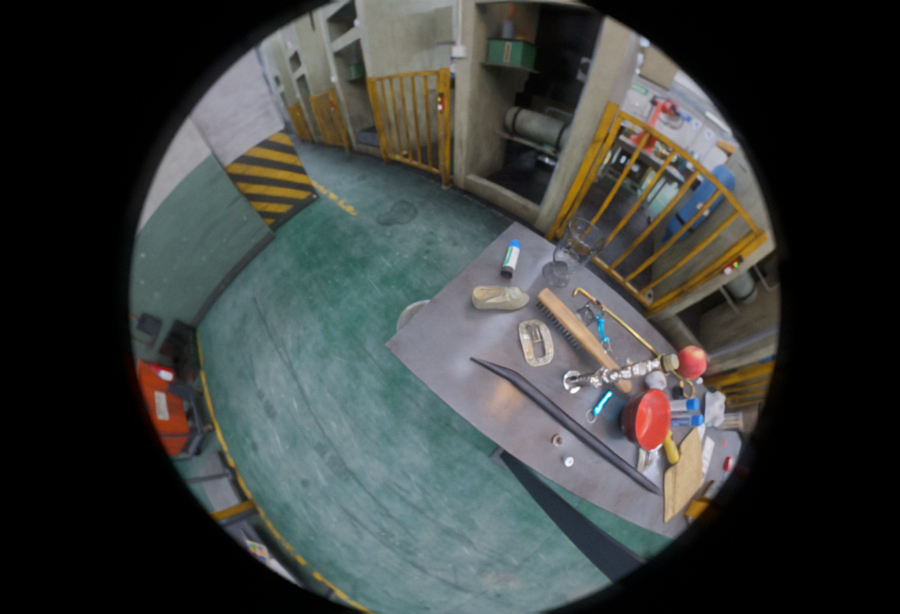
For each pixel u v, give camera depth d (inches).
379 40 33.20
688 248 38.62
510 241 17.49
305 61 47.63
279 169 51.20
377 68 44.77
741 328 24.10
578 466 9.09
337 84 57.94
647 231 33.95
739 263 15.01
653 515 5.33
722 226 16.45
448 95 41.58
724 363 27.82
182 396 21.94
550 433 10.39
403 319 40.05
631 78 23.42
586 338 11.84
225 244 44.78
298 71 56.40
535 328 13.75
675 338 44.68
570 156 38.53
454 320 13.95
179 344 34.59
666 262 50.92
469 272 15.80
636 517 5.81
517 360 12.71
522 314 14.23
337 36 31.82
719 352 31.05
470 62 30.35
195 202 26.02
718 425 7.13
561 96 44.31
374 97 53.97
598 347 11.53
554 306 12.92
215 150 24.30
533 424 10.74
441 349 13.01
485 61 31.93
